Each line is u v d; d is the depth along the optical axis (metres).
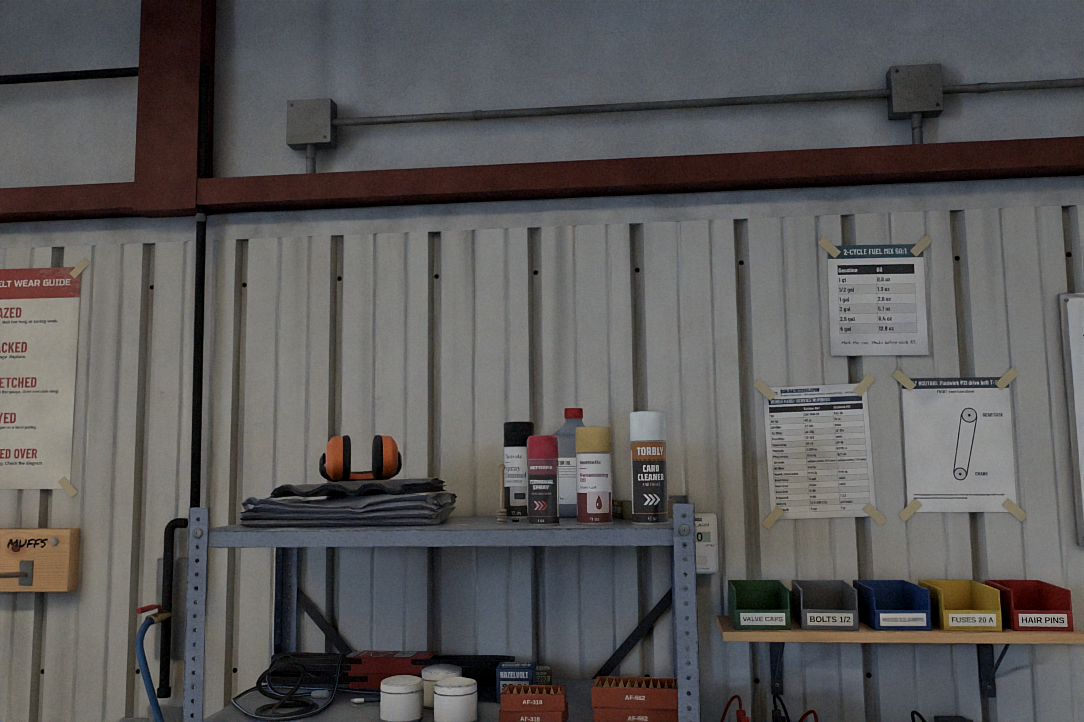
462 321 2.120
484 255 2.132
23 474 2.192
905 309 2.013
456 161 2.181
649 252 2.091
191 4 2.212
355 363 2.137
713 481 2.020
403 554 2.076
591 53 2.169
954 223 2.044
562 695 1.622
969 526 1.957
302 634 2.081
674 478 2.030
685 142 2.127
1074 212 2.007
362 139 2.213
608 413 2.061
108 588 2.142
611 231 2.106
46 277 2.242
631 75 2.154
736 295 2.063
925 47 2.082
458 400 2.101
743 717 1.821
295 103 2.178
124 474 2.167
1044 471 1.949
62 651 2.136
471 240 2.140
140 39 2.216
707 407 2.039
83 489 2.176
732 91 2.122
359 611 2.072
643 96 2.145
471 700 1.650
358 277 2.159
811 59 2.108
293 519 1.754
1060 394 1.962
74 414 2.197
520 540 1.615
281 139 2.231
